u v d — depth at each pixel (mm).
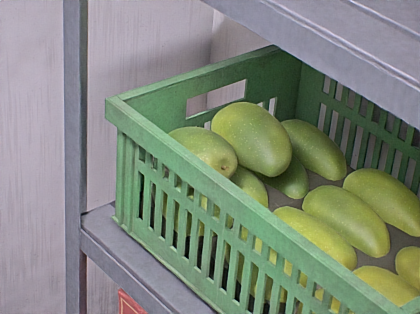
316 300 1092
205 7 1702
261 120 1329
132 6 1599
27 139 1591
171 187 1253
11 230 1662
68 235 1414
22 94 1543
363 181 1359
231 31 1694
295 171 1374
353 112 1432
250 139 1314
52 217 1708
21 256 1705
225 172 1272
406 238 1304
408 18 935
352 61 873
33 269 1738
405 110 842
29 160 1615
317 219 1276
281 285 1133
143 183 1390
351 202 1305
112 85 1652
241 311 1214
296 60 1474
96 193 1748
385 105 858
